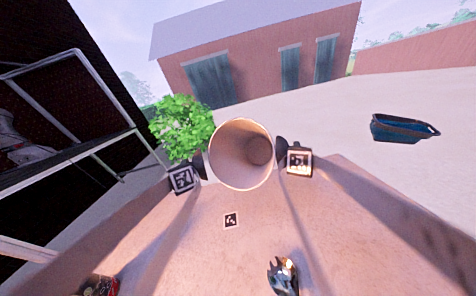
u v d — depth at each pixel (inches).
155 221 14.28
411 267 6.81
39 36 58.49
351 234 8.90
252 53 215.85
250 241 10.21
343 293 6.67
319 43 212.64
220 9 224.41
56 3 67.78
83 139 60.45
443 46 132.31
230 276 8.52
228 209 13.49
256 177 6.15
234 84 242.72
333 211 10.63
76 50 40.77
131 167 94.26
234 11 214.89
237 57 217.49
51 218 50.56
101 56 88.68
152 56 203.48
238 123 5.59
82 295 7.19
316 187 13.18
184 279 8.93
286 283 7.51
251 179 6.11
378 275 6.89
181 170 3.64
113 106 53.58
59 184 55.18
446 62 133.01
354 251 8.06
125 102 101.60
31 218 45.74
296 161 3.43
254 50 213.55
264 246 9.65
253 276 8.24
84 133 58.80
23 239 43.00
